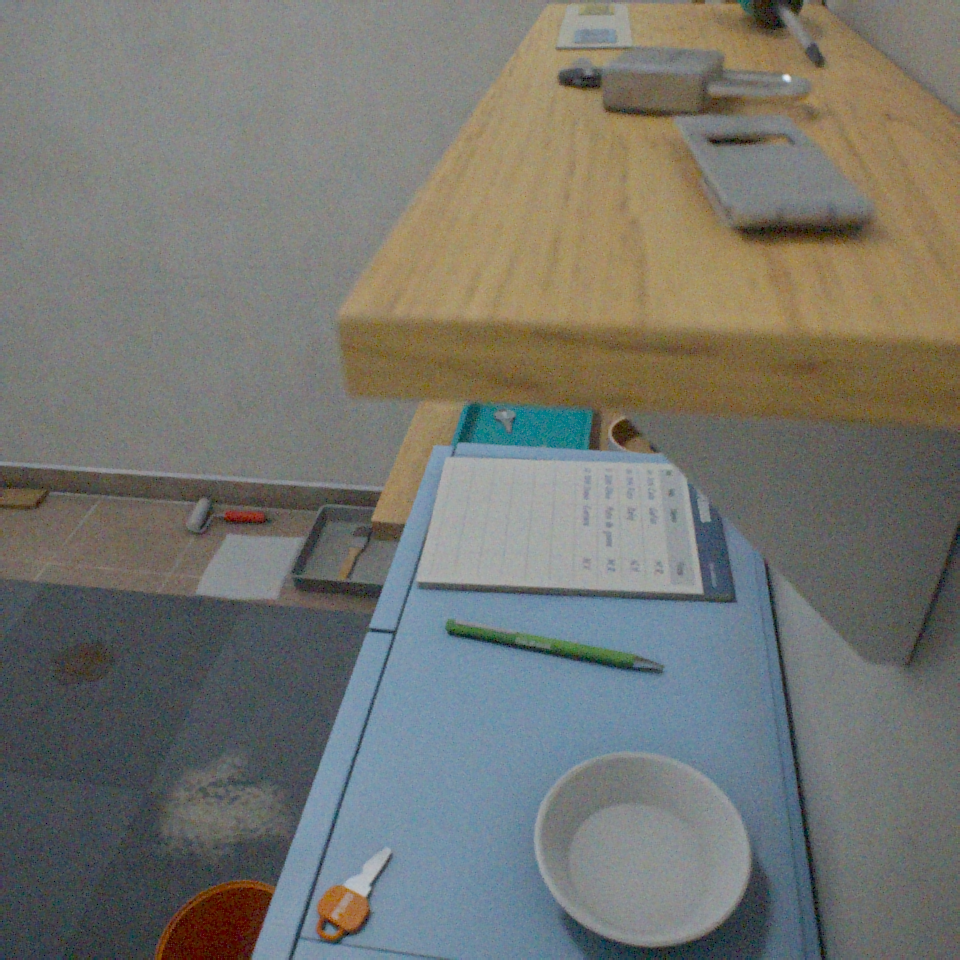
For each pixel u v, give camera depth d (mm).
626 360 169
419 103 1595
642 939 368
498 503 655
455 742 487
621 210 217
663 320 165
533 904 409
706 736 484
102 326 1995
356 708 512
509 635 542
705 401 171
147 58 1620
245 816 1501
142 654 1824
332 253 1800
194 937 1028
